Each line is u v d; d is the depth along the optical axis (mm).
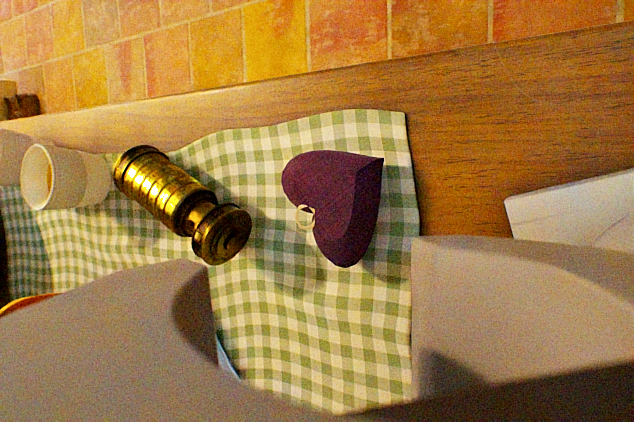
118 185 381
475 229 268
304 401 354
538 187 247
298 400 358
